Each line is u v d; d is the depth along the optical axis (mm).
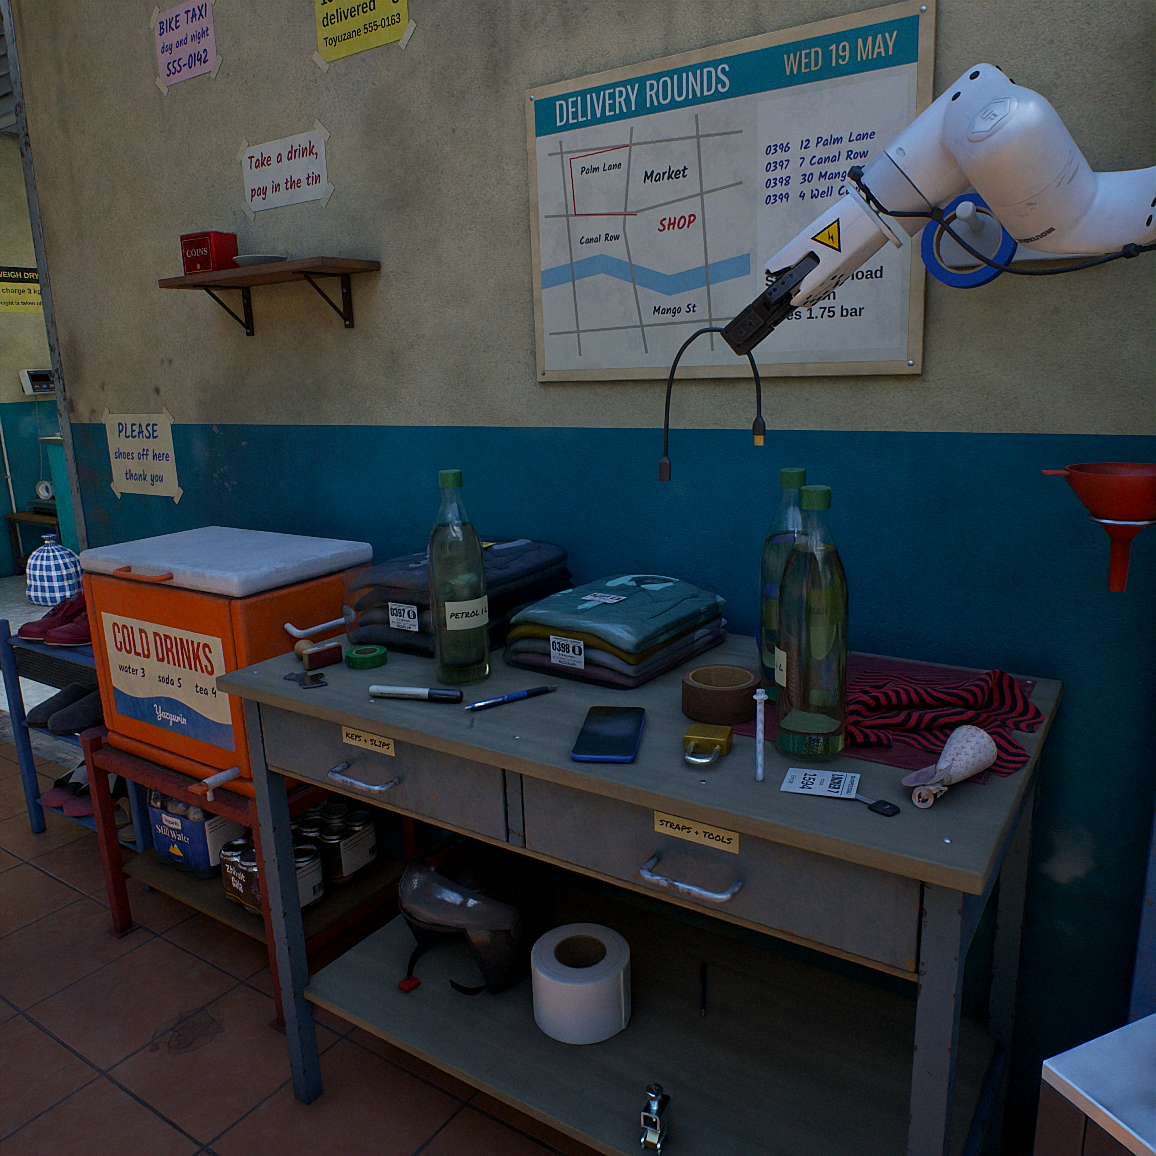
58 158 2337
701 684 1144
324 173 1830
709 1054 1340
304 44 1791
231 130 1956
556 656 1306
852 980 1487
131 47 2087
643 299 1483
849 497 1374
